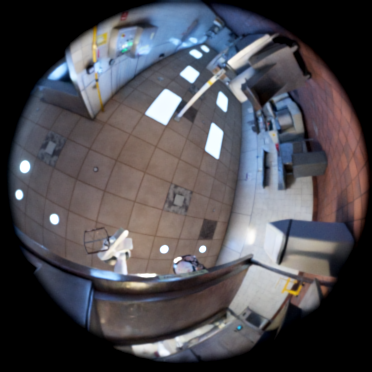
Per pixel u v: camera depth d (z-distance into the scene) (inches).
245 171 132.50
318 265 8.72
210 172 110.88
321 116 18.65
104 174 57.67
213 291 15.84
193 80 107.48
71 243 37.38
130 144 68.19
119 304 6.20
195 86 108.47
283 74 17.18
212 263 109.30
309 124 43.26
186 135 96.19
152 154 77.77
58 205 35.74
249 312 38.01
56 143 34.60
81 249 41.27
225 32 100.38
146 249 69.74
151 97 76.51
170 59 87.70
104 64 23.98
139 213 70.03
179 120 91.96
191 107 101.81
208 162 110.05
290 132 73.41
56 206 34.54
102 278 6.34
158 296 8.97
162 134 82.75
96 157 54.31
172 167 86.84
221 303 18.08
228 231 120.32
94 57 13.42
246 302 53.66
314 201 49.71
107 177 58.83
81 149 47.46
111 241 13.41
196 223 97.71
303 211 56.86
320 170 32.39
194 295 12.98
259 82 26.57
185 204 92.27
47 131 26.99
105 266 49.04
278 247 22.46
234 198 133.28
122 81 53.96
